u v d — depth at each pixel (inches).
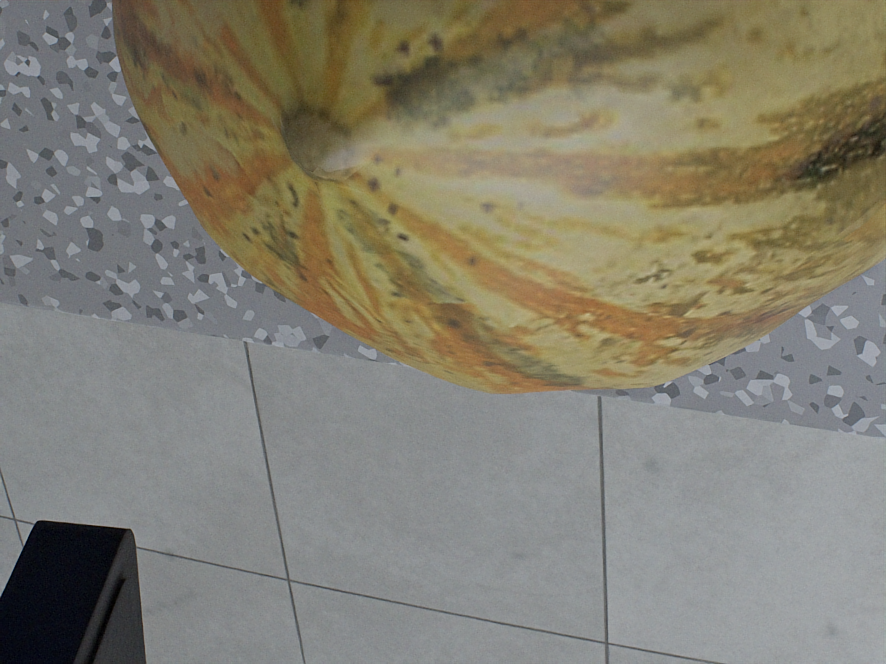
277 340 10.73
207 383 63.05
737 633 60.95
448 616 65.68
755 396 9.69
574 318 6.00
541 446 59.12
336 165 5.44
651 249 5.63
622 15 5.09
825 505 56.27
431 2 5.17
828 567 57.74
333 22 5.31
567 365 6.40
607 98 5.22
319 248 5.95
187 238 10.51
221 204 6.33
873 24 5.29
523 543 62.06
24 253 11.08
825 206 5.74
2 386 67.29
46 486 69.85
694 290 5.91
